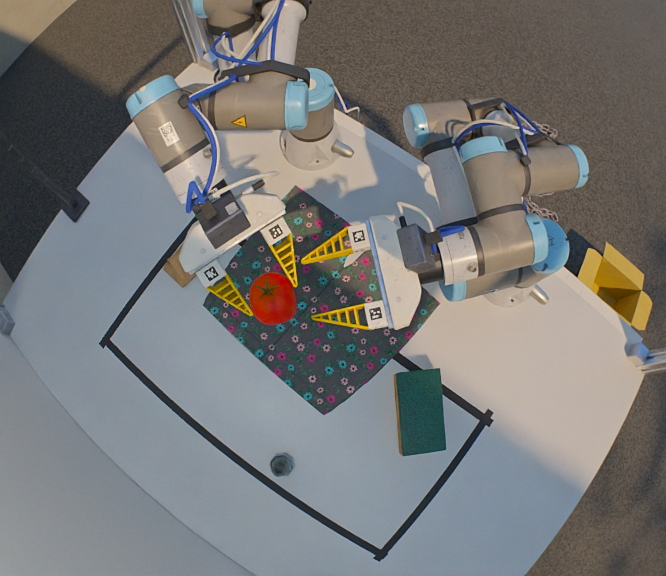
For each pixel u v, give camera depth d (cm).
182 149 42.0
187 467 73.4
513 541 69.5
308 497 72.6
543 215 182.9
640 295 152.3
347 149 83.1
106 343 78.8
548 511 70.9
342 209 85.8
